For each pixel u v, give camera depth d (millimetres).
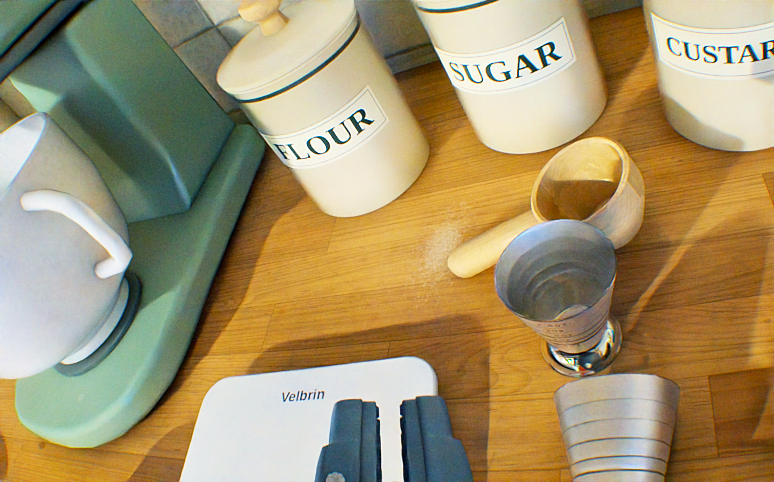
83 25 414
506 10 320
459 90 396
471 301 348
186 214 505
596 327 255
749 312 258
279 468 310
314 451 308
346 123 387
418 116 499
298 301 419
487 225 381
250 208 530
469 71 365
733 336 256
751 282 267
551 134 387
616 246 309
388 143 413
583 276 283
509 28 328
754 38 257
